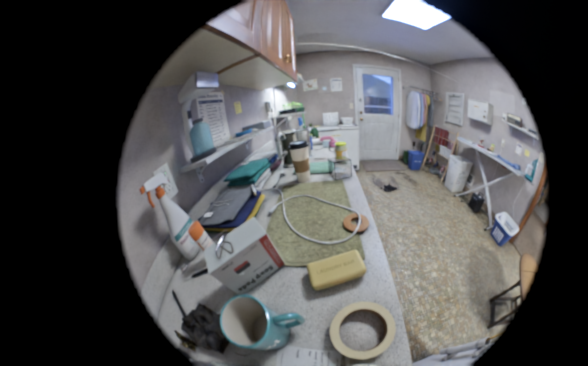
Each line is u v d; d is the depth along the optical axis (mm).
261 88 863
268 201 520
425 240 1290
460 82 1301
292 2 387
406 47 1350
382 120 2695
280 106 1436
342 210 444
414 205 1772
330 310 215
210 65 223
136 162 121
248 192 473
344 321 195
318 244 343
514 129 634
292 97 1950
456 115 1753
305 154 556
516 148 695
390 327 159
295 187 581
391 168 2764
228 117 590
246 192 475
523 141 534
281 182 641
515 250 737
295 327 186
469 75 1016
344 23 892
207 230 378
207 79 224
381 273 269
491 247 961
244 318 160
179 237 243
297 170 587
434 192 1986
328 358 137
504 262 726
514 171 663
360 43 1497
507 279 555
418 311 744
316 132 1908
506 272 623
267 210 474
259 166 583
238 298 149
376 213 1713
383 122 2720
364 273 256
